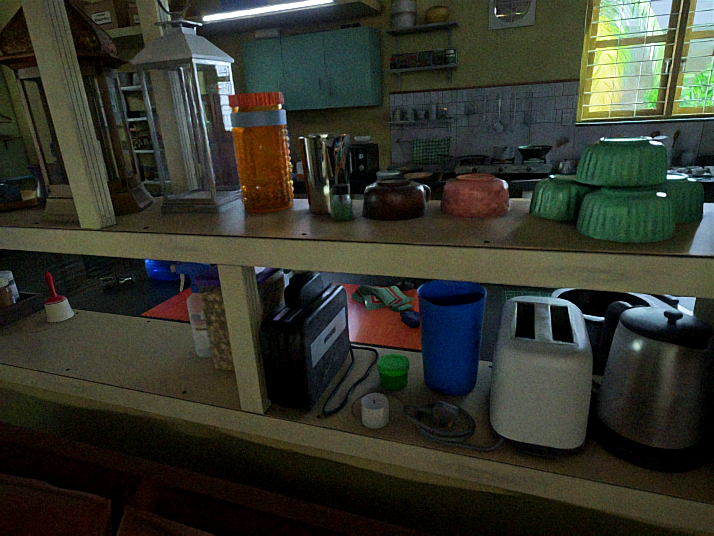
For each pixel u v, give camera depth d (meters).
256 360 0.834
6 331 1.299
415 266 0.661
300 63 3.928
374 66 3.839
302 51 3.887
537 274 0.605
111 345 1.179
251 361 0.835
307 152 0.808
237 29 4.194
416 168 3.860
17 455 0.912
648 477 0.675
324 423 0.835
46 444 0.937
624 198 0.596
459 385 0.878
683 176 0.690
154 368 1.057
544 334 0.735
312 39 3.824
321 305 0.862
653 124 3.469
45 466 0.879
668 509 0.652
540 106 3.644
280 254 0.734
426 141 4.023
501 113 3.803
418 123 4.060
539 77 3.629
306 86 3.977
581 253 0.577
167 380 1.005
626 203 0.589
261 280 0.940
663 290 0.559
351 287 1.590
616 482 0.670
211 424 0.932
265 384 0.868
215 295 0.959
